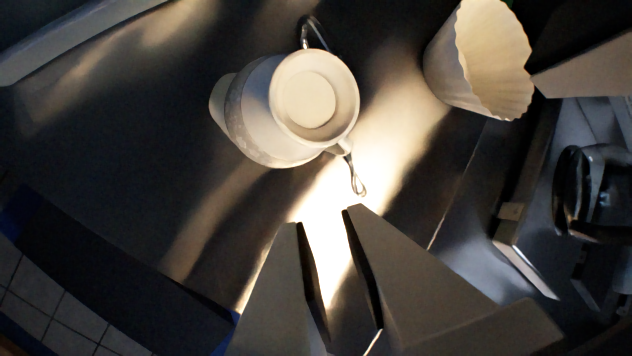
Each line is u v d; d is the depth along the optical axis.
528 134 0.436
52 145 0.216
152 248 0.252
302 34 0.273
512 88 0.334
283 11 0.285
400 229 0.345
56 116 0.216
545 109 0.425
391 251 0.070
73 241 0.752
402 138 0.341
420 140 0.351
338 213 0.316
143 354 1.051
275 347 0.054
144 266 0.832
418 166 0.351
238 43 0.271
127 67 0.237
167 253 0.257
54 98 0.214
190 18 0.254
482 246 0.402
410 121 0.344
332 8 0.304
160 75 0.248
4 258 0.847
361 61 0.319
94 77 0.227
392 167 0.337
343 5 0.308
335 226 0.315
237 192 0.278
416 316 0.052
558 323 0.524
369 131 0.325
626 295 0.733
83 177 0.228
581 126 0.433
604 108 0.394
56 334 0.921
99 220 0.234
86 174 0.229
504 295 0.432
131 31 0.235
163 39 0.247
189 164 0.261
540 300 0.481
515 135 0.422
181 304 0.874
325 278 0.314
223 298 0.276
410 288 0.058
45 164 0.214
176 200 0.259
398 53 0.336
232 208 0.277
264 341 0.055
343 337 0.325
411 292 0.057
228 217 0.276
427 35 0.351
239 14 0.270
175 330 0.868
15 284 0.863
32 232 0.704
